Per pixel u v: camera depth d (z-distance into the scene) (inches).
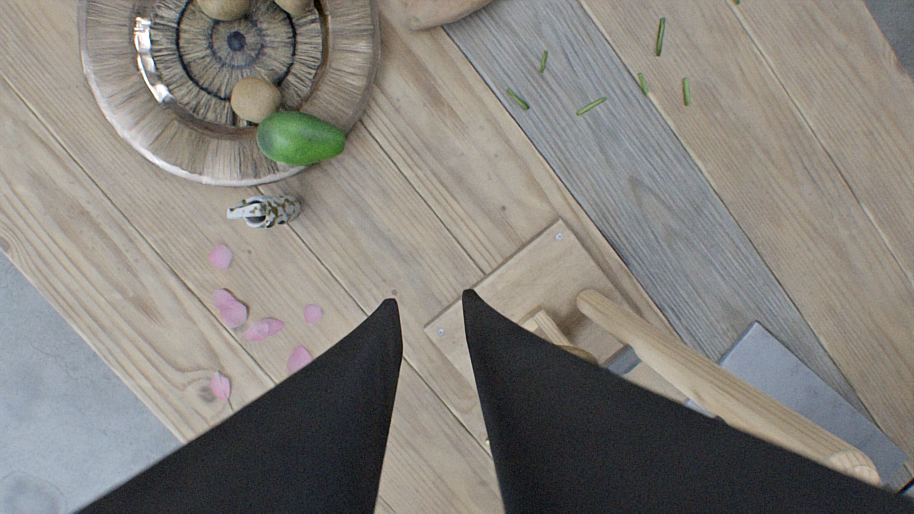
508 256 21.97
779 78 21.65
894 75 21.86
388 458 22.85
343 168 21.15
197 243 21.22
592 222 22.29
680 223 22.19
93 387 57.38
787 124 21.89
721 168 21.98
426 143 21.20
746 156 21.97
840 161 22.22
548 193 21.72
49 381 57.03
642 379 23.00
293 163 18.77
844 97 21.87
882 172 22.38
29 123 20.26
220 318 21.66
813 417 23.28
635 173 21.81
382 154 21.16
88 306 21.31
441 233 21.70
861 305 23.13
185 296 21.47
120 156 20.62
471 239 21.80
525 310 21.58
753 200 22.23
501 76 21.01
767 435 9.14
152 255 21.18
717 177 22.02
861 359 23.47
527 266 21.35
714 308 22.76
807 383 23.05
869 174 22.36
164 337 21.64
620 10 20.92
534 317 20.75
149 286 21.34
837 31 21.49
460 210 21.62
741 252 22.50
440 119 21.11
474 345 3.03
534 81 21.11
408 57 20.73
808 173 22.21
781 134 21.93
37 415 57.45
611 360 15.61
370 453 2.26
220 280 21.46
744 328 22.96
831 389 23.16
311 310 21.74
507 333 2.68
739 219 22.30
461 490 23.23
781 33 21.38
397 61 20.73
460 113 21.12
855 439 23.55
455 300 21.93
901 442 24.15
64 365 56.89
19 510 58.77
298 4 18.67
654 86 21.39
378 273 21.77
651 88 21.39
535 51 20.96
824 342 23.26
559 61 21.06
